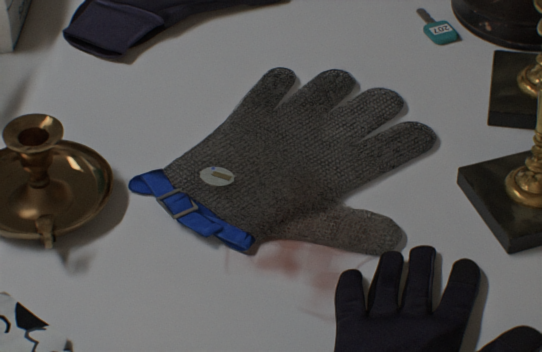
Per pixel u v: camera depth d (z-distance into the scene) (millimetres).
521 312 1035
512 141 1188
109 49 1267
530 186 1100
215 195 1116
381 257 1066
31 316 1032
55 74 1264
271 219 1101
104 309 1039
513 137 1192
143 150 1181
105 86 1249
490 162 1141
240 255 1083
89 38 1276
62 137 1086
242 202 1128
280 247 1089
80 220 1111
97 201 1126
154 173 1142
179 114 1218
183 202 1105
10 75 1263
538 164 1094
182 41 1302
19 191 1136
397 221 1112
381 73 1262
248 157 1173
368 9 1341
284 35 1309
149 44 1299
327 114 1207
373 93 1237
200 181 1150
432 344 985
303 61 1277
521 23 1269
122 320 1031
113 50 1266
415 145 1182
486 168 1135
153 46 1296
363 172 1154
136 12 1303
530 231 1078
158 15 1298
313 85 1235
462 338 1000
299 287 1056
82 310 1039
